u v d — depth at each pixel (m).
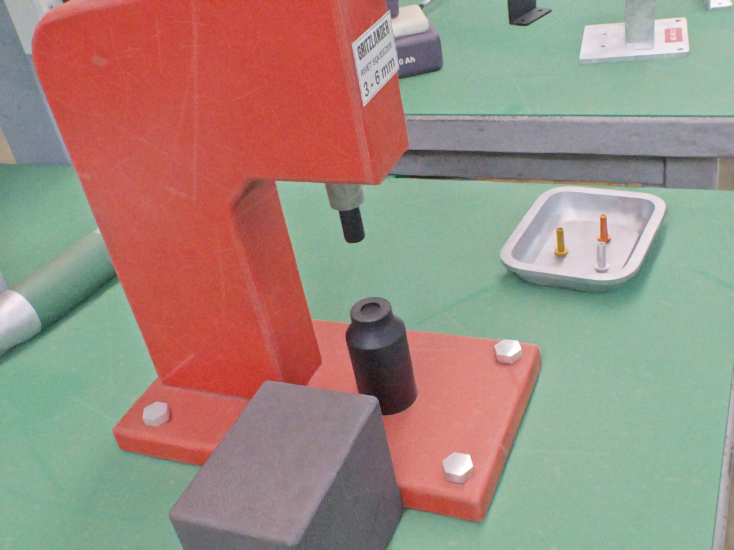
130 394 0.544
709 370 0.475
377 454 0.390
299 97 0.359
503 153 0.859
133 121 0.401
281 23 0.342
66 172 0.862
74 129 0.419
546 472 0.434
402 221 0.668
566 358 0.503
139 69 0.382
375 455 0.388
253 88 0.365
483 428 0.442
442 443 0.438
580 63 0.873
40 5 0.799
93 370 0.572
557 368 0.497
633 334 0.511
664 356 0.491
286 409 0.389
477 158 0.873
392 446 0.442
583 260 0.580
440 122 0.829
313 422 0.378
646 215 0.601
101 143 0.417
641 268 0.565
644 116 0.753
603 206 0.616
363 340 0.439
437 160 0.892
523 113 0.796
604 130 0.770
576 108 0.786
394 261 0.622
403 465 0.429
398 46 0.899
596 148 0.783
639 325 0.517
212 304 0.454
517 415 0.455
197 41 0.362
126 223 0.443
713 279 0.542
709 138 0.738
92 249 0.643
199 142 0.393
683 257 0.567
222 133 0.385
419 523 0.421
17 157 0.935
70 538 0.451
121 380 0.558
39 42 0.396
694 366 0.480
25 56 0.847
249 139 0.381
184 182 0.411
